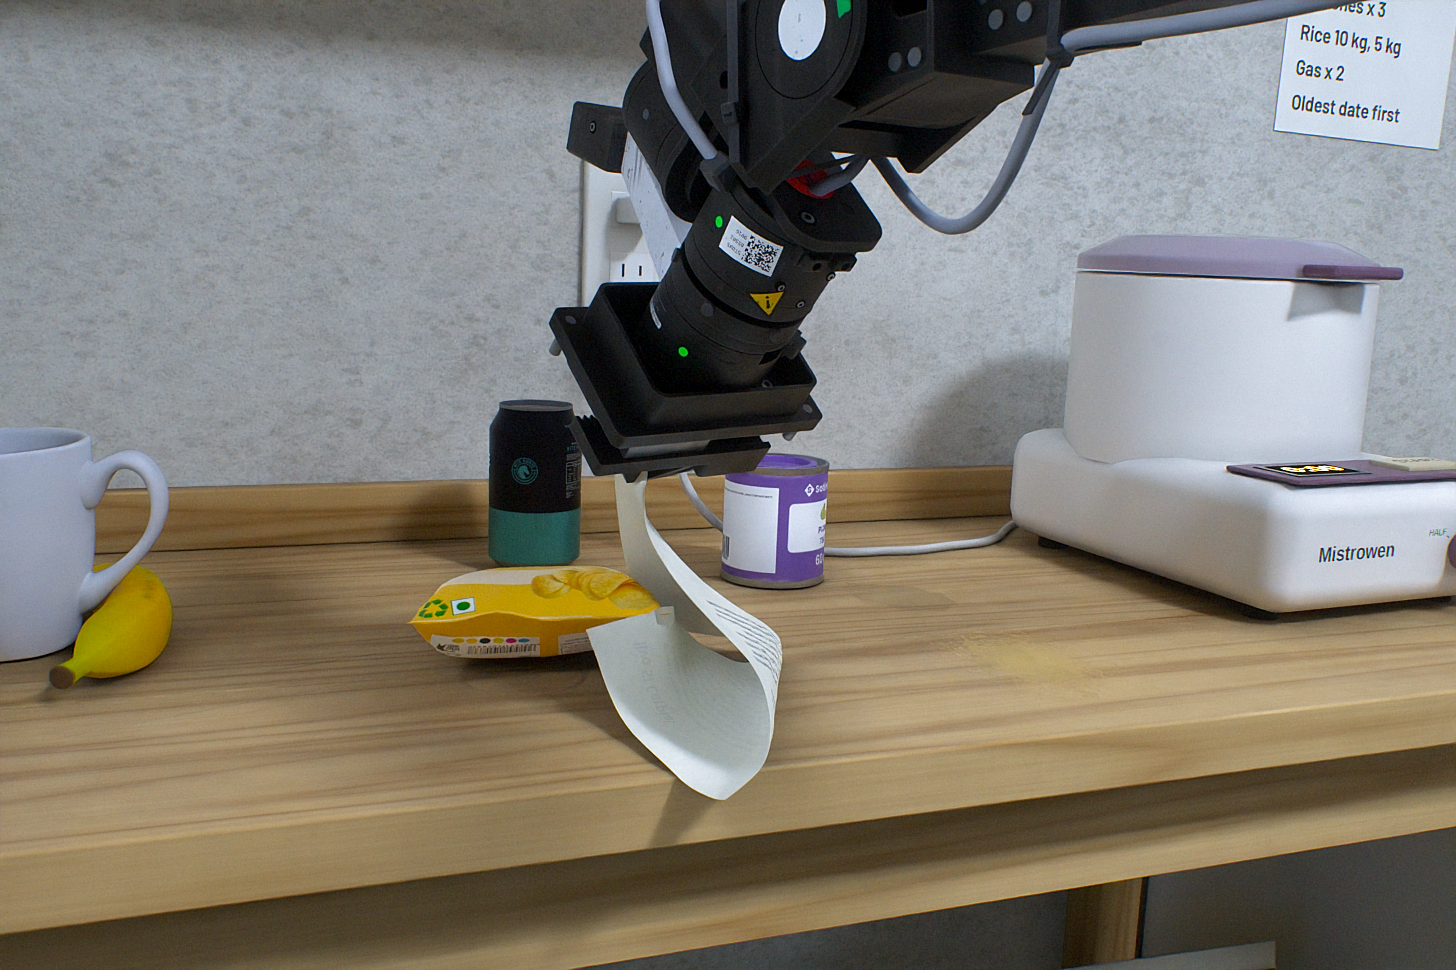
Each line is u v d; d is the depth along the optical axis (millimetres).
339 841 508
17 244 855
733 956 1137
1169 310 888
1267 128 1188
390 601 800
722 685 652
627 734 600
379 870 515
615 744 588
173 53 869
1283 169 1202
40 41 841
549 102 960
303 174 909
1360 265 882
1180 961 979
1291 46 1180
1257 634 802
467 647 655
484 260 962
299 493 923
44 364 873
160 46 865
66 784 524
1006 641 765
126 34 857
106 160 865
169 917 522
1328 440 895
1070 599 866
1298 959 1108
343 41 904
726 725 608
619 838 549
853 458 1097
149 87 867
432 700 634
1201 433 888
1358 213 1241
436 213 945
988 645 758
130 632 640
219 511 906
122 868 481
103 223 871
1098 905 1193
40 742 565
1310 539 803
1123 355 914
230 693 633
